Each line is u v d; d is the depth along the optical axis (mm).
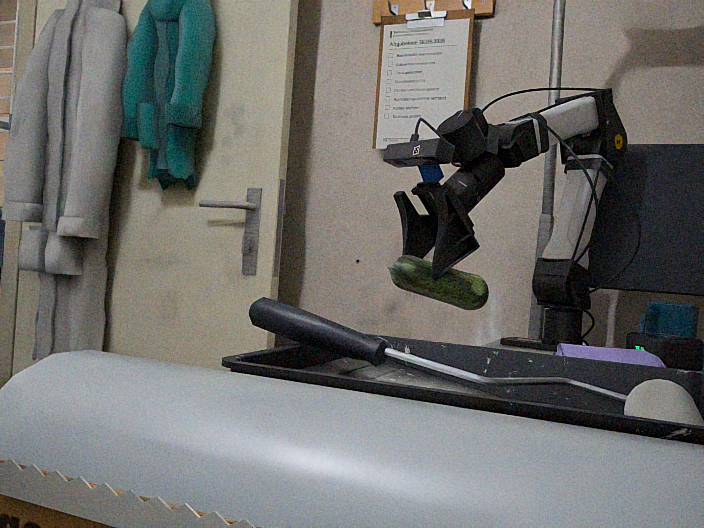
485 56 1609
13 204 1661
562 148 1245
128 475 243
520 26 1577
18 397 284
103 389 278
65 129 1679
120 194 1791
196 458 238
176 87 1568
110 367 297
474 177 1013
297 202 1805
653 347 962
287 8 1616
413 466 217
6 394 287
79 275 1683
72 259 1652
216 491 229
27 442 265
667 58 1449
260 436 240
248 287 1640
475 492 205
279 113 1618
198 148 1702
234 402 260
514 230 1572
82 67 1668
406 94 1641
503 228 1582
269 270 1620
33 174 1696
